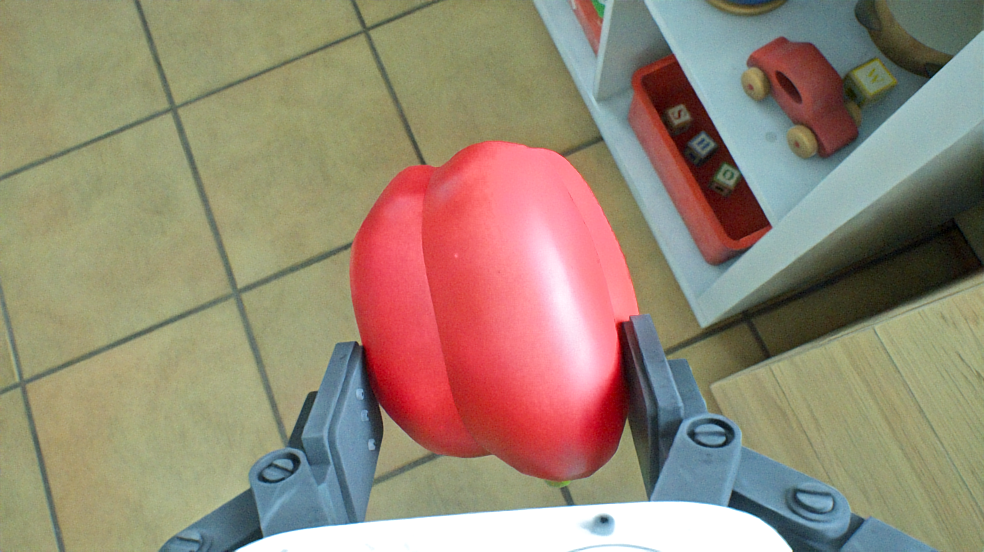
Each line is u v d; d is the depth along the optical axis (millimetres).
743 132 714
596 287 175
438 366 173
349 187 1149
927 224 965
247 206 1152
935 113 430
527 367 163
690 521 117
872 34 728
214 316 1108
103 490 1050
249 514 148
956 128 419
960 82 402
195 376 1085
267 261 1126
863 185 528
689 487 133
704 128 1093
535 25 1205
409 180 189
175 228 1150
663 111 1072
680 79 1066
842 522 129
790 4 748
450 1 1227
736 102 723
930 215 847
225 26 1241
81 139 1201
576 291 168
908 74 720
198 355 1094
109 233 1154
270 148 1176
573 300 167
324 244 1127
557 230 171
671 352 1053
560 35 1154
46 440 1074
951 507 499
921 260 1064
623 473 1012
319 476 155
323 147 1170
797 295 1063
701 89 730
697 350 1050
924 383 467
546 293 164
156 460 1057
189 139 1189
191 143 1187
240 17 1243
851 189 545
